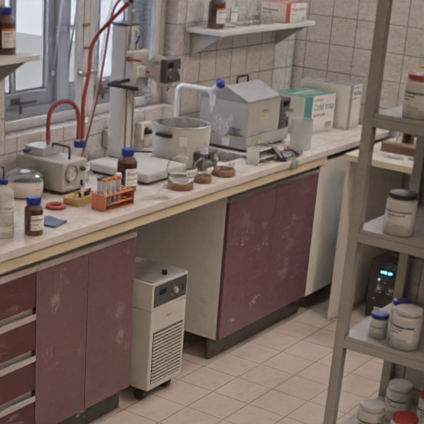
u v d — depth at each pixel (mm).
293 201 5354
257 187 5053
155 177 4613
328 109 5815
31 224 3845
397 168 5232
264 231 5201
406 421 3258
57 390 4216
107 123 4981
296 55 6170
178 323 4751
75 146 4533
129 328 4499
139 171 4605
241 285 5171
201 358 5229
